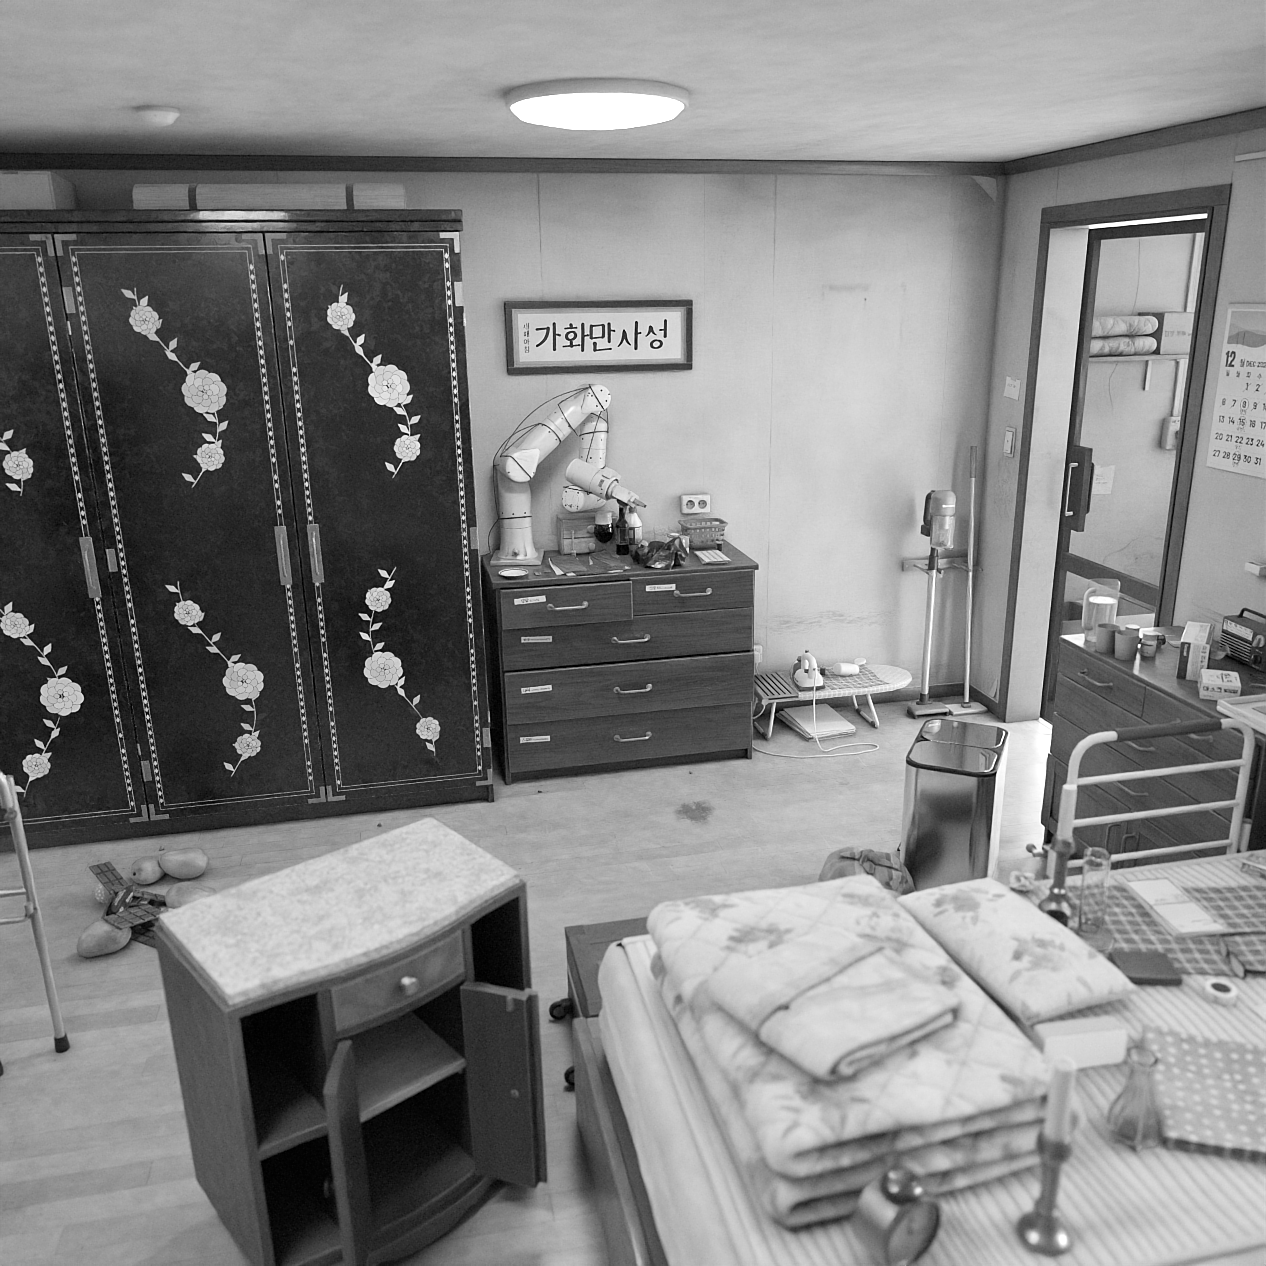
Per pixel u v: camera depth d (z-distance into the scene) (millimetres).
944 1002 1761
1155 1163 1688
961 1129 1611
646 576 4148
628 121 2768
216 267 3395
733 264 4347
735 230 4310
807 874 3603
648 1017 2066
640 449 4482
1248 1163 1686
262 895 2153
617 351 4333
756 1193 1645
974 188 4470
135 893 3412
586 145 3724
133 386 3441
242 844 3858
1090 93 2854
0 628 3563
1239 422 3349
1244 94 2907
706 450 4544
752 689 4347
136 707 3732
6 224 3250
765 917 2057
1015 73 2566
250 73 2428
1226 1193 1633
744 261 4353
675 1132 1791
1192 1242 1550
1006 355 4593
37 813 3763
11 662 3601
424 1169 2268
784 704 4960
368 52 2235
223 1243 2235
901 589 4928
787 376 4528
